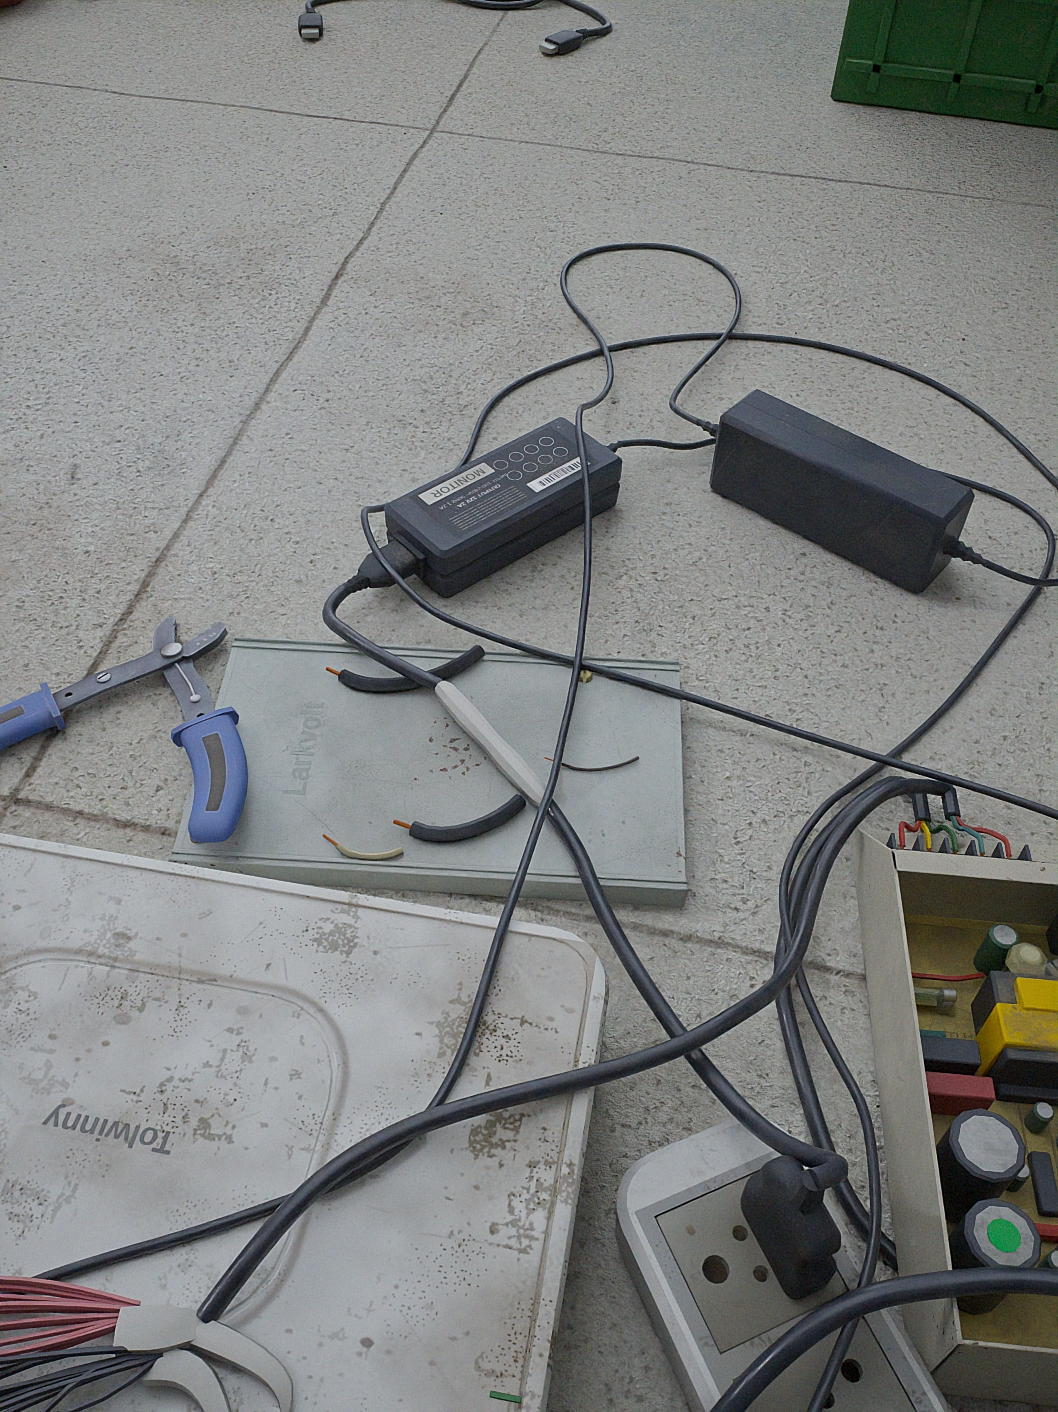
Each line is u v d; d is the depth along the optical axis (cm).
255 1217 35.2
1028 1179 39.7
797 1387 34.0
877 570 59.9
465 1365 33.0
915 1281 33.1
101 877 42.9
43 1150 36.6
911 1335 36.6
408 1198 35.9
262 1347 32.7
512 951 41.3
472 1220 35.5
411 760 50.9
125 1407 32.2
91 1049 38.7
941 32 90.5
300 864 47.5
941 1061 40.7
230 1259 34.7
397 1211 35.6
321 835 48.4
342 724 52.1
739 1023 40.3
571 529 61.9
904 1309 37.5
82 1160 36.4
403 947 41.3
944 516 56.0
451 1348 33.3
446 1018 39.6
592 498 61.4
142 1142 36.8
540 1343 33.4
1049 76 90.8
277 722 52.1
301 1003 39.9
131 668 54.3
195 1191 35.9
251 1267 33.5
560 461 60.8
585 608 55.7
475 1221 35.5
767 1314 35.2
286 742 51.4
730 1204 37.2
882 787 48.6
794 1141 35.6
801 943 44.1
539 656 54.9
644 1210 37.0
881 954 43.7
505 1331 33.6
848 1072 41.8
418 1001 40.0
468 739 51.7
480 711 52.7
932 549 57.1
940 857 43.5
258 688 53.3
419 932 41.7
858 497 58.1
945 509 56.3
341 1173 35.1
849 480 58.0
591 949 41.5
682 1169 37.9
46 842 43.9
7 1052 38.6
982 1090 40.2
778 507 61.8
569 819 49.1
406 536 58.0
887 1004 42.4
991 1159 36.4
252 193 84.4
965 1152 36.6
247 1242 35.0
